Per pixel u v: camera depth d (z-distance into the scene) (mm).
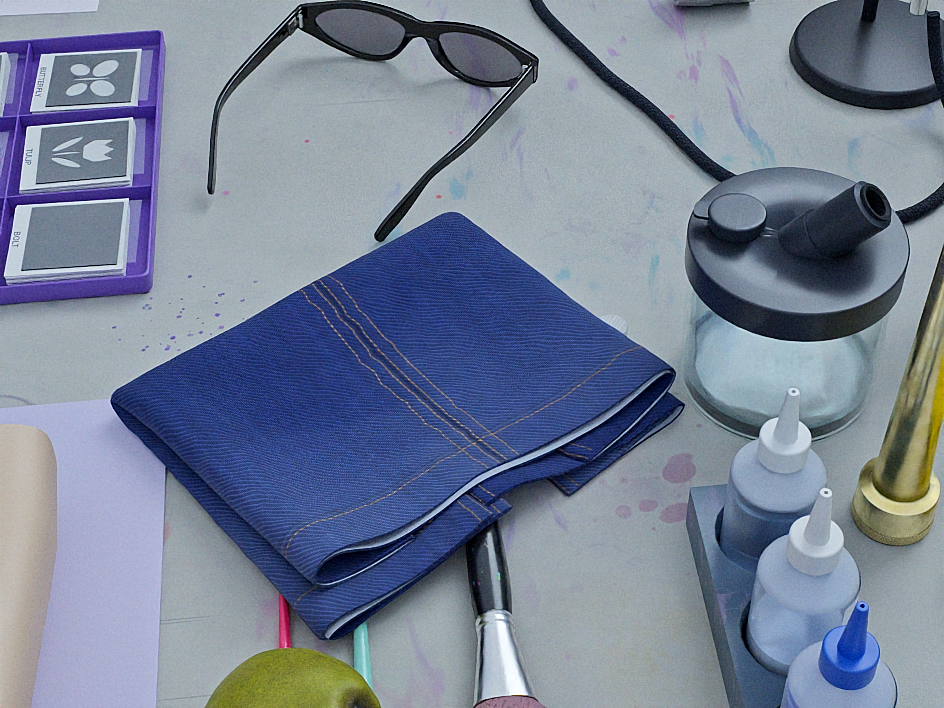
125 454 709
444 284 757
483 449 687
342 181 836
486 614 630
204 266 794
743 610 619
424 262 765
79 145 845
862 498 663
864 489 662
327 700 541
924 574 658
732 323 663
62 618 650
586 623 645
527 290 748
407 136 861
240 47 920
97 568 667
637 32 922
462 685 626
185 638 644
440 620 647
